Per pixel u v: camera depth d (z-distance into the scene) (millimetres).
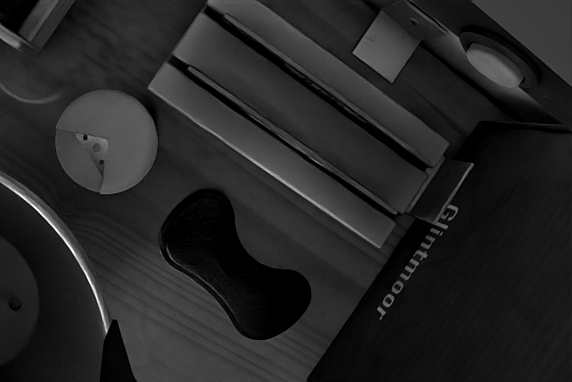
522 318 282
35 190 399
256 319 425
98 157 390
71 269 362
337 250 435
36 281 399
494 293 311
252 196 422
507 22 130
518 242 318
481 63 149
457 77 438
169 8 402
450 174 419
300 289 430
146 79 404
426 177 418
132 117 381
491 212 355
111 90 381
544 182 327
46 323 395
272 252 428
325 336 440
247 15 389
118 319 415
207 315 425
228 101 391
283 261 430
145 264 415
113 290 413
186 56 385
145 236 413
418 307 364
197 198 414
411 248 412
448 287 349
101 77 399
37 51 382
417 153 394
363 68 426
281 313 428
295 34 395
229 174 419
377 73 428
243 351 431
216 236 415
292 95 398
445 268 363
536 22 121
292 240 430
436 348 325
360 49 423
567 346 248
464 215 379
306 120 401
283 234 428
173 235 412
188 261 415
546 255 293
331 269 436
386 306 396
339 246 435
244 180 420
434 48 437
